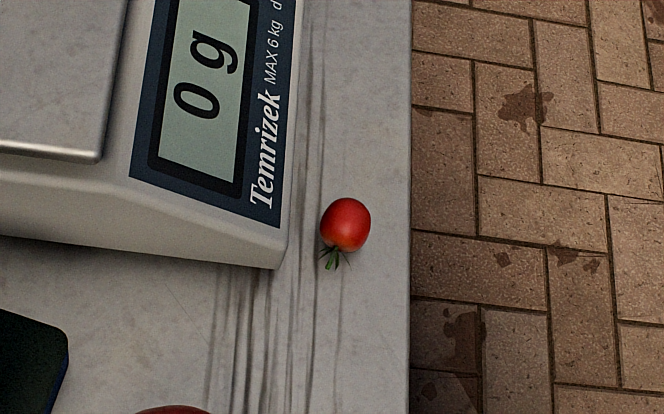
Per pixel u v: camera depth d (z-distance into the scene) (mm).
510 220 1725
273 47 613
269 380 576
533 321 1652
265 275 602
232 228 553
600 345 1656
